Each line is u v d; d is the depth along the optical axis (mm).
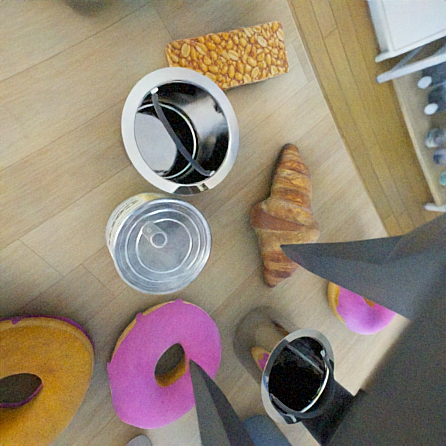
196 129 281
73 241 254
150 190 276
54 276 252
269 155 329
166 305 274
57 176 244
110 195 262
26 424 229
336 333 412
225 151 232
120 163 262
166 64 269
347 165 382
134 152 198
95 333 273
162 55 266
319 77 1210
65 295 258
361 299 372
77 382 235
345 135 1314
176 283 242
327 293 396
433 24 1102
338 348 417
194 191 220
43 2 230
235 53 280
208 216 305
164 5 263
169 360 308
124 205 252
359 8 1245
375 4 1244
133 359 253
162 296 295
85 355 240
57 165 243
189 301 309
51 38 233
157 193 275
